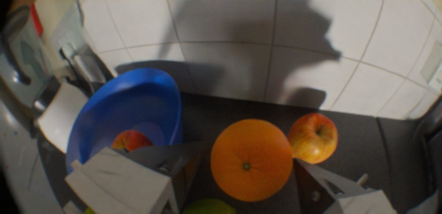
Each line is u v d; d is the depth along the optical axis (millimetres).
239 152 92
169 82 217
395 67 128
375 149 177
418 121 170
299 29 156
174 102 238
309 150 155
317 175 73
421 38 62
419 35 63
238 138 99
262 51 197
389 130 192
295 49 180
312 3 125
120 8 169
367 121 221
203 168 205
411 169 108
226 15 166
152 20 186
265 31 172
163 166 58
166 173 53
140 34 211
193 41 208
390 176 134
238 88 270
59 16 171
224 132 115
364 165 165
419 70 97
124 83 245
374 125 211
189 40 207
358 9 104
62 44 210
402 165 128
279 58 199
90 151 174
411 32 72
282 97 261
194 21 180
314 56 179
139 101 269
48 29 210
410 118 181
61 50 205
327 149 146
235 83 261
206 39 201
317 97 238
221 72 247
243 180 86
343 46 151
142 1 159
